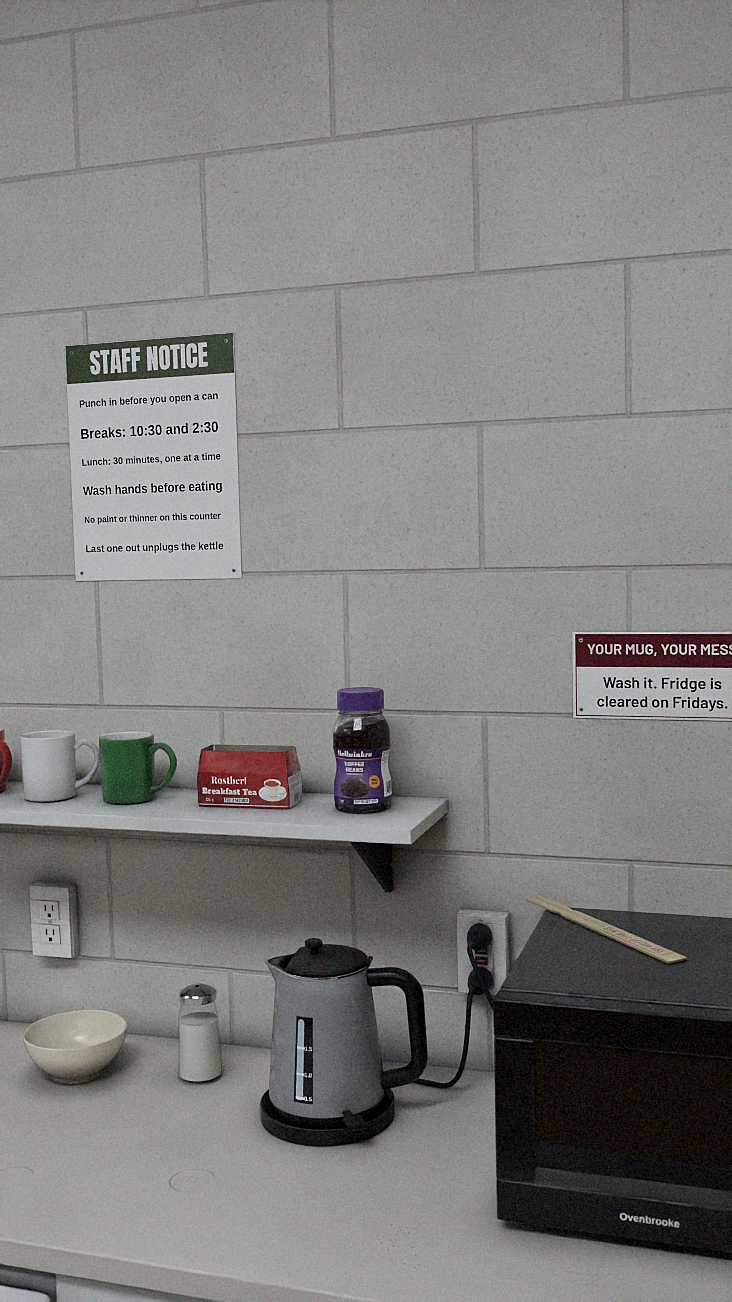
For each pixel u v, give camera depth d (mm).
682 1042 1316
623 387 1676
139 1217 1446
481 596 1760
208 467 1864
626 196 1653
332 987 1617
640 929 1596
